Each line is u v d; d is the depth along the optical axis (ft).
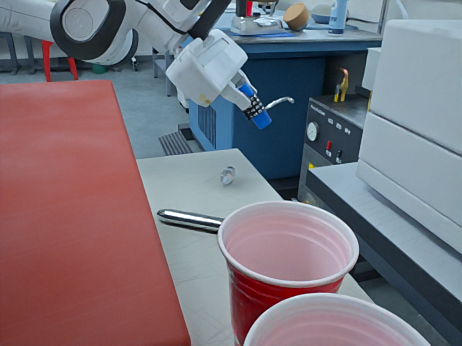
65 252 0.566
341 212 1.862
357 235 1.899
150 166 2.075
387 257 1.589
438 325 1.481
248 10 5.949
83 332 0.443
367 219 1.694
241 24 4.825
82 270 0.533
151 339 0.438
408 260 1.477
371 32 5.774
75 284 0.509
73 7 1.726
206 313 1.193
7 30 2.073
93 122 1.047
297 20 5.395
